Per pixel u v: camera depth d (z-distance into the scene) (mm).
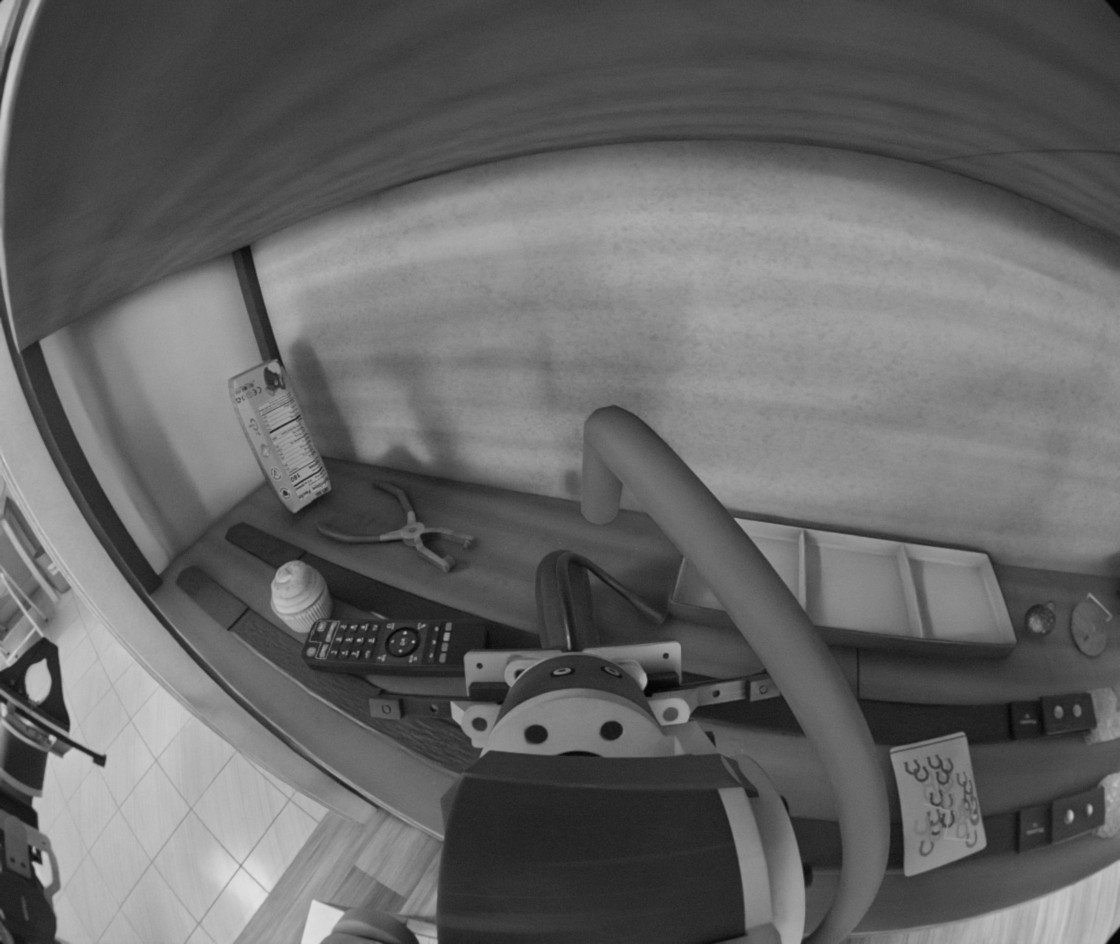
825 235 260
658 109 166
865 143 177
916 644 263
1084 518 232
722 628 338
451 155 252
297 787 697
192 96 51
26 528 1597
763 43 72
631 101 152
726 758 65
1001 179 136
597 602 380
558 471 494
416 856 818
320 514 535
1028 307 197
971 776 159
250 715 601
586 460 53
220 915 530
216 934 467
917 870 126
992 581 285
